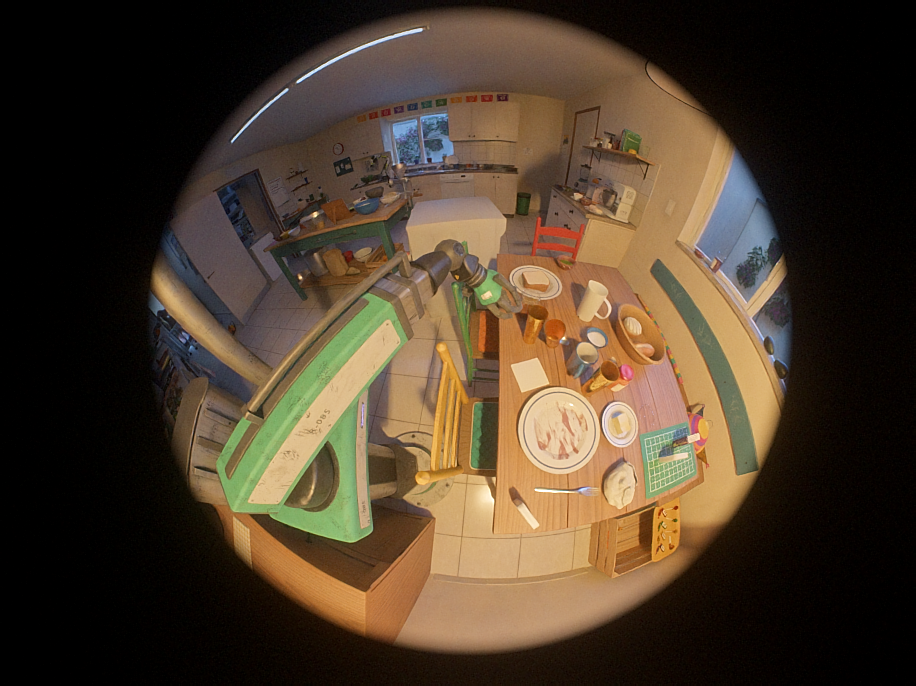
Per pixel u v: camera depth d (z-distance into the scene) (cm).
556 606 24.4
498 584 47.9
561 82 102.1
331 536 16.0
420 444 106.0
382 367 28.8
